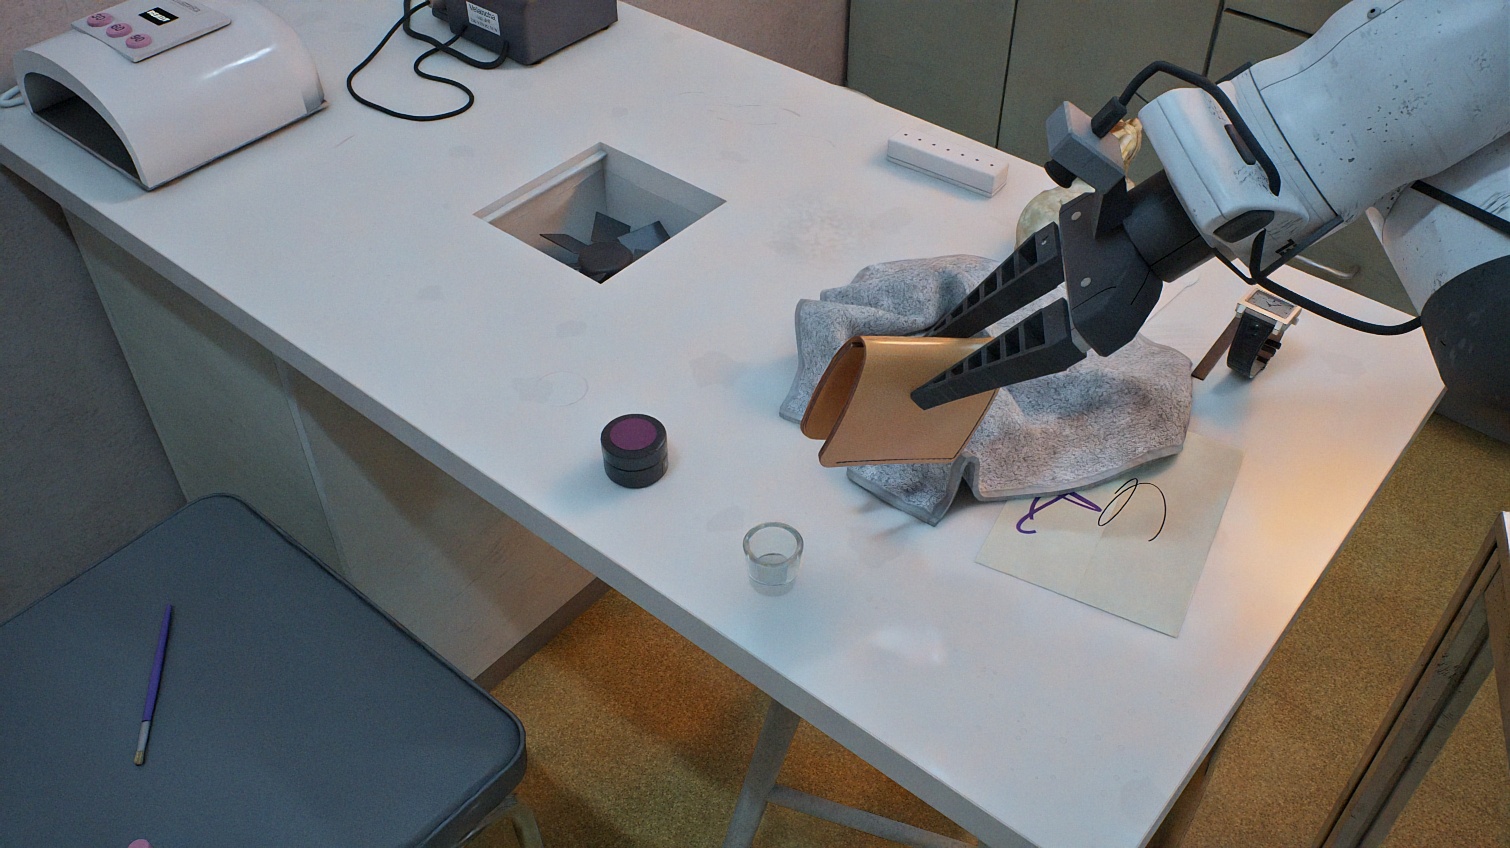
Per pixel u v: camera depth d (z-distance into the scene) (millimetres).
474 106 1208
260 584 1181
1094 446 867
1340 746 1587
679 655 1687
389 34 1280
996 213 1081
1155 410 872
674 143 1161
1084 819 674
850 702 727
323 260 1031
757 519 828
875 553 807
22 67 1139
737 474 857
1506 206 574
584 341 957
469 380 925
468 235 1056
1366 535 1842
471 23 1279
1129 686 735
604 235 1148
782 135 1171
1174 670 743
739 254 1037
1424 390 920
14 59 1142
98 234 1277
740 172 1126
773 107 1208
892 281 933
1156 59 1949
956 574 795
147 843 908
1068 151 613
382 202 1091
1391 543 1830
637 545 812
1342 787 1545
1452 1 543
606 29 1323
